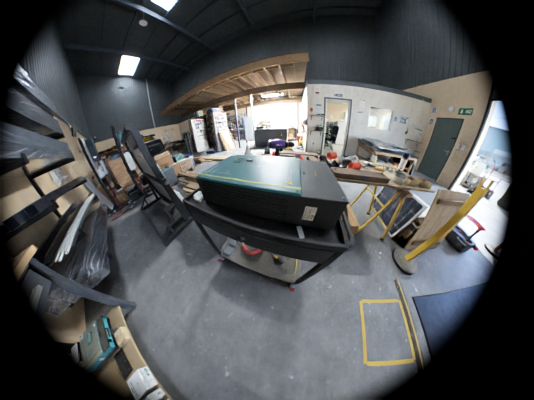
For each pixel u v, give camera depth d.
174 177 2.256
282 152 1.094
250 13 2.435
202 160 3.611
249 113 7.049
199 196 0.498
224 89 3.640
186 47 4.099
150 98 6.686
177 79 7.616
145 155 0.723
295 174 0.358
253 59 4.922
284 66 2.014
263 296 0.515
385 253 0.484
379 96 1.631
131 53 2.362
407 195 0.351
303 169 0.395
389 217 0.683
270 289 0.559
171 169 2.159
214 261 0.794
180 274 0.633
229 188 0.361
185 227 1.152
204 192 0.442
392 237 0.555
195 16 2.053
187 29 2.726
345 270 0.536
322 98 2.567
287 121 6.320
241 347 0.210
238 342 0.237
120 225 1.006
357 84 1.827
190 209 0.467
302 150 4.091
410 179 0.360
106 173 1.272
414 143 1.456
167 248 0.855
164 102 8.185
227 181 0.355
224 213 0.410
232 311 0.420
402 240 0.445
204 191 0.445
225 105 6.729
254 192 0.321
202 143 5.861
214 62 5.761
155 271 0.596
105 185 1.100
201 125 5.521
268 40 3.913
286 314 0.378
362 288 0.358
